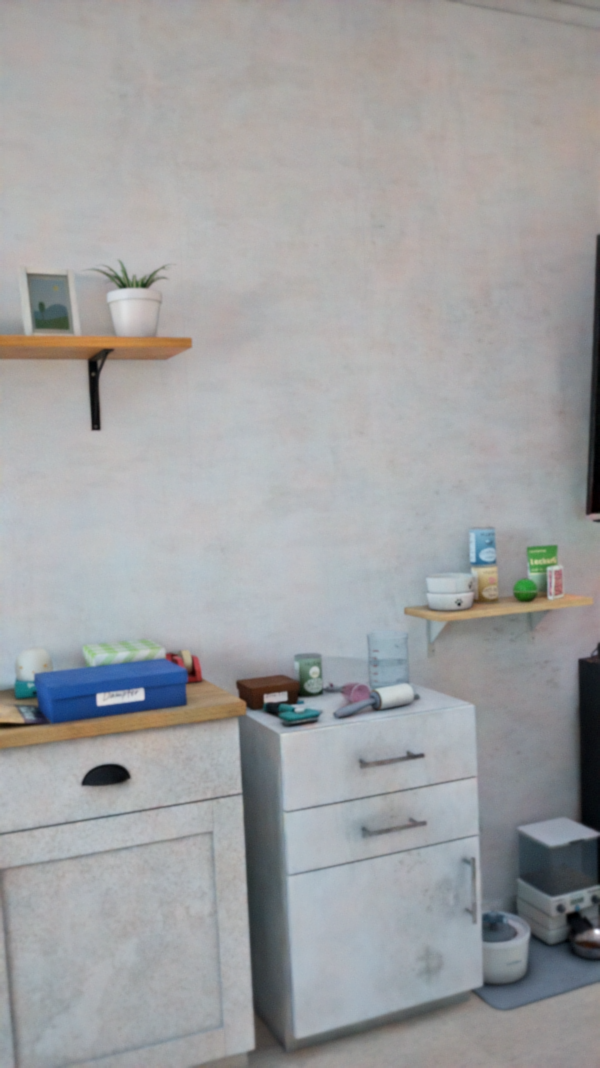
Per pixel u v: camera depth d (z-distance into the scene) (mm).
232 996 2135
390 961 2320
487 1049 2268
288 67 2575
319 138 2616
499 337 2859
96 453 2410
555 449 2950
